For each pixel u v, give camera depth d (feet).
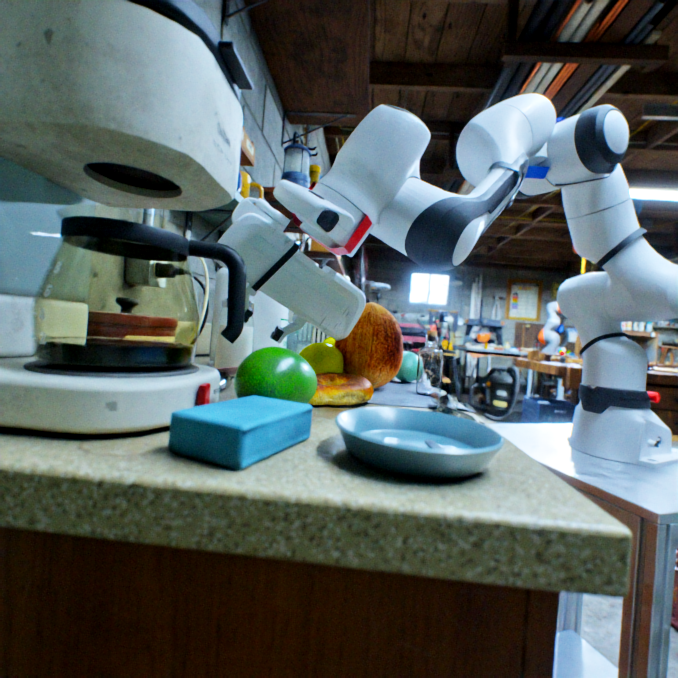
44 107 0.842
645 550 1.703
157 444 0.859
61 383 0.839
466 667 0.672
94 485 0.671
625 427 2.428
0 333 1.091
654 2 4.481
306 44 4.236
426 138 1.462
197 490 0.662
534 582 0.628
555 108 6.578
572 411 9.572
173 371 1.070
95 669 0.709
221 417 0.788
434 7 6.209
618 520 1.828
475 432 0.994
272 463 0.798
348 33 4.037
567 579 0.625
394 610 0.679
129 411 0.873
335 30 4.010
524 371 23.972
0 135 0.889
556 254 20.954
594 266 22.776
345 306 1.609
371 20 6.555
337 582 0.685
